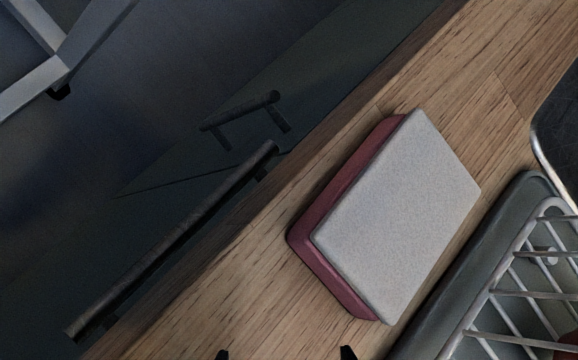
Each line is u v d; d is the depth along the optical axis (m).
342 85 0.601
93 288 0.545
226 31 1.321
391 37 0.648
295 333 0.285
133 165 1.179
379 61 0.587
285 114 0.661
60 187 1.102
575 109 0.422
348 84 0.588
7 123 1.065
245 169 0.371
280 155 0.522
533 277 0.376
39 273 0.811
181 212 0.578
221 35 1.313
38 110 1.095
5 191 1.052
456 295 0.339
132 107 1.190
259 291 0.277
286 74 0.920
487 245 0.357
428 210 0.296
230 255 0.271
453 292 0.338
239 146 0.673
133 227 0.667
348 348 0.185
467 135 0.363
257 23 1.366
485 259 0.354
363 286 0.270
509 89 0.389
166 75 1.235
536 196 0.386
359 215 0.272
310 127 0.538
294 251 0.289
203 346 0.260
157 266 0.336
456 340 0.310
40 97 1.100
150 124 1.206
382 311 0.274
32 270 0.875
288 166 0.317
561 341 0.350
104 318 0.318
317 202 0.288
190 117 1.254
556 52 0.421
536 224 0.383
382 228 0.279
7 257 1.043
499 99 0.383
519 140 0.389
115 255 0.603
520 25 0.402
